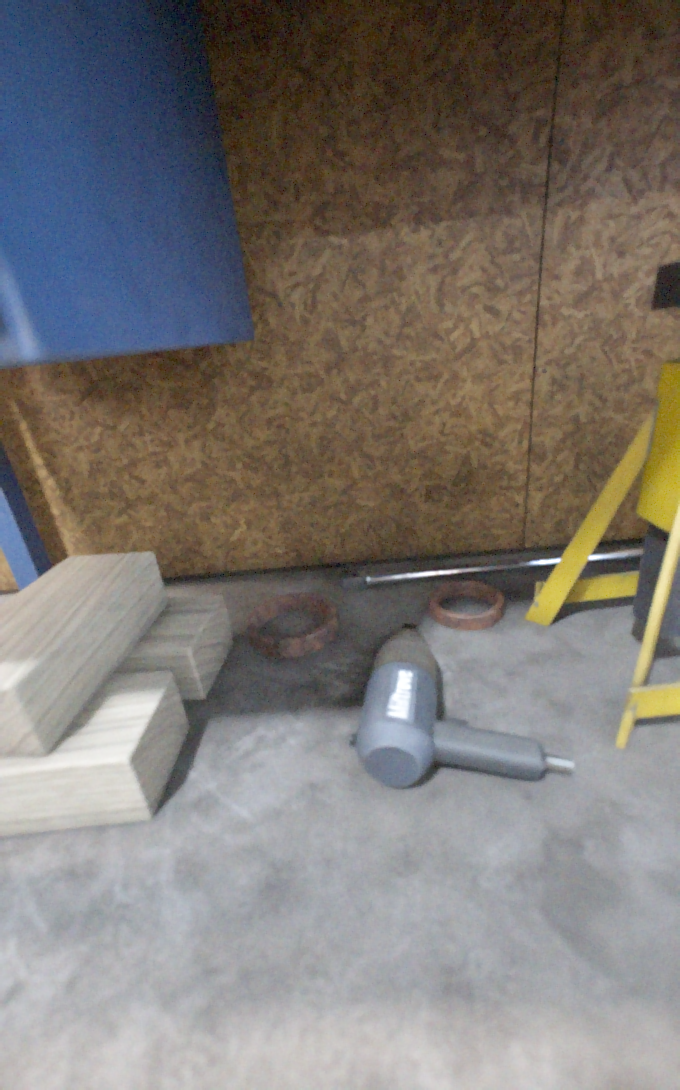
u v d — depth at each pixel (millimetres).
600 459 888
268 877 434
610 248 747
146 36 402
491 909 392
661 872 406
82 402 865
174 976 375
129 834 488
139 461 910
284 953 380
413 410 859
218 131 609
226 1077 324
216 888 430
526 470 900
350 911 402
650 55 658
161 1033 347
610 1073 309
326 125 692
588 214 729
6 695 442
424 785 505
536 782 493
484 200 724
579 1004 337
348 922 395
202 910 415
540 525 945
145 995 367
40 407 871
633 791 473
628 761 505
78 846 482
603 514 617
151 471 918
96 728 506
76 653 526
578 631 718
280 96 680
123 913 420
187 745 590
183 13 512
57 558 1003
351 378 838
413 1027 334
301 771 538
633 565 880
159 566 1005
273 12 647
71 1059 342
